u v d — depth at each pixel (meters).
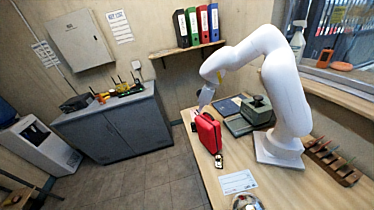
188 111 0.921
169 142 1.480
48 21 0.774
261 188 0.407
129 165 1.427
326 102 0.436
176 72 1.404
